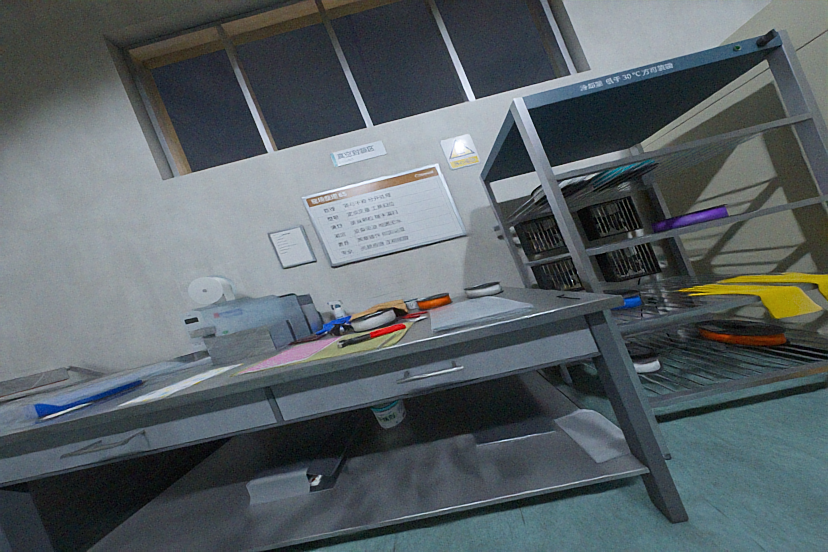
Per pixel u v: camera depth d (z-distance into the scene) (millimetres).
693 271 949
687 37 1097
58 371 995
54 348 1207
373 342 491
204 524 555
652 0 1099
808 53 572
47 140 1195
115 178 1187
